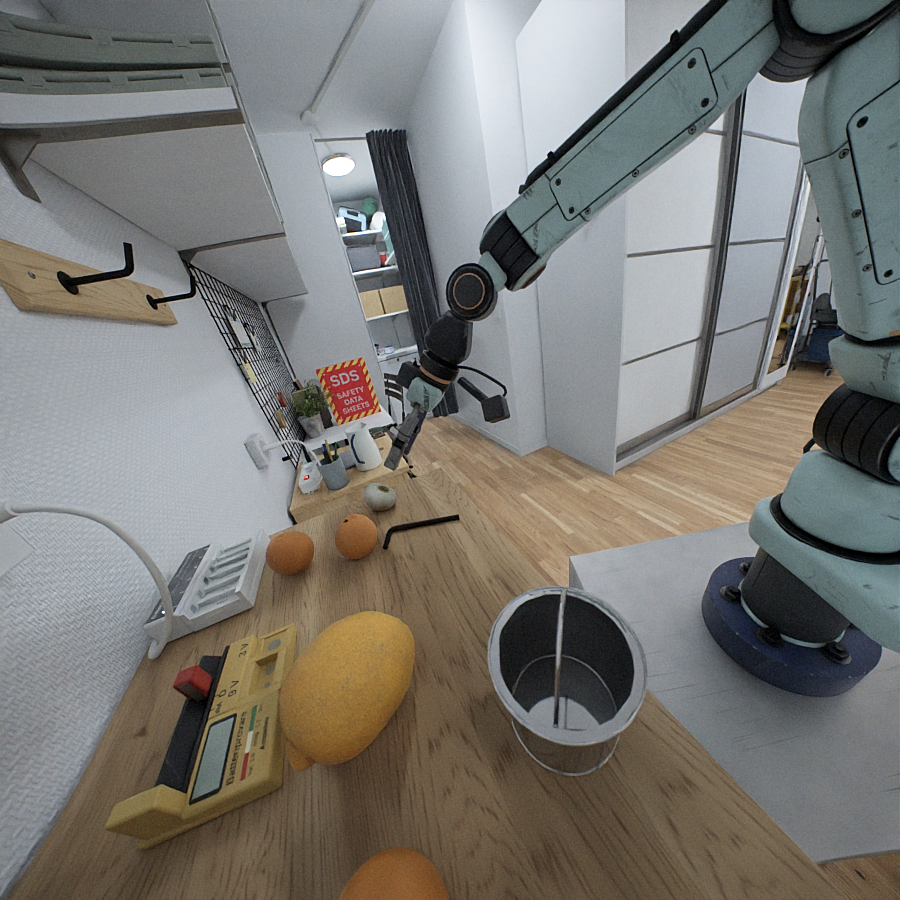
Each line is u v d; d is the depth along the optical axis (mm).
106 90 303
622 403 1670
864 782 208
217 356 773
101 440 318
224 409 705
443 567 298
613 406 1587
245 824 143
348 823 141
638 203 1230
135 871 128
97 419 321
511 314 1790
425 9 1179
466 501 394
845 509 216
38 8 425
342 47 1265
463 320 281
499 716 176
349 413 1569
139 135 338
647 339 1569
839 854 182
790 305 2010
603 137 175
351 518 323
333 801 150
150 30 504
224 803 143
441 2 1160
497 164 1438
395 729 179
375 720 151
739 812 116
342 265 1868
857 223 144
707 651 336
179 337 594
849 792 206
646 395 1743
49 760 167
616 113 166
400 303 3312
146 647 279
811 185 164
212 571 331
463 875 118
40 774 160
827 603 248
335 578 312
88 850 137
